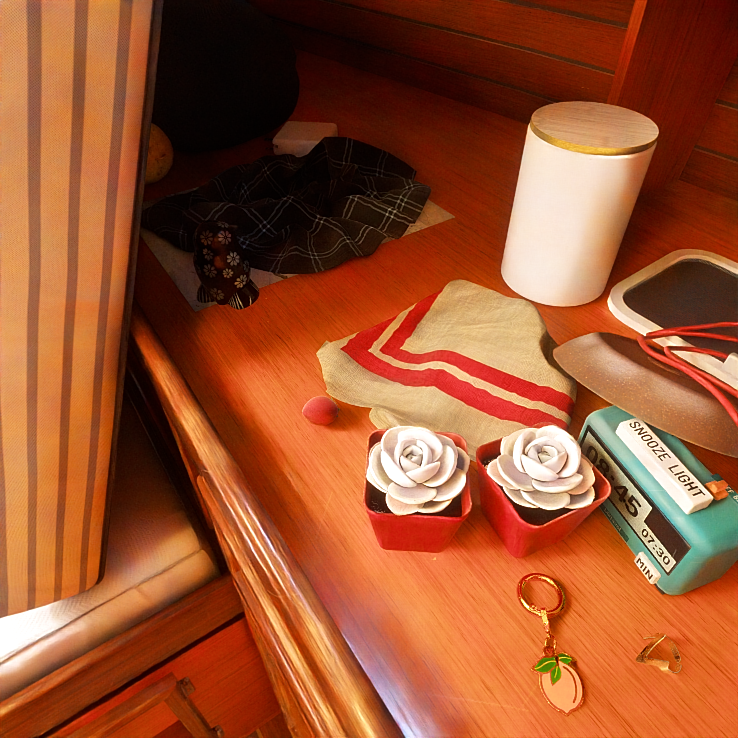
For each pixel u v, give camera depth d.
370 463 0.322
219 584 0.671
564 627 0.315
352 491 0.379
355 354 0.464
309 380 0.454
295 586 0.290
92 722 0.671
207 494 0.435
